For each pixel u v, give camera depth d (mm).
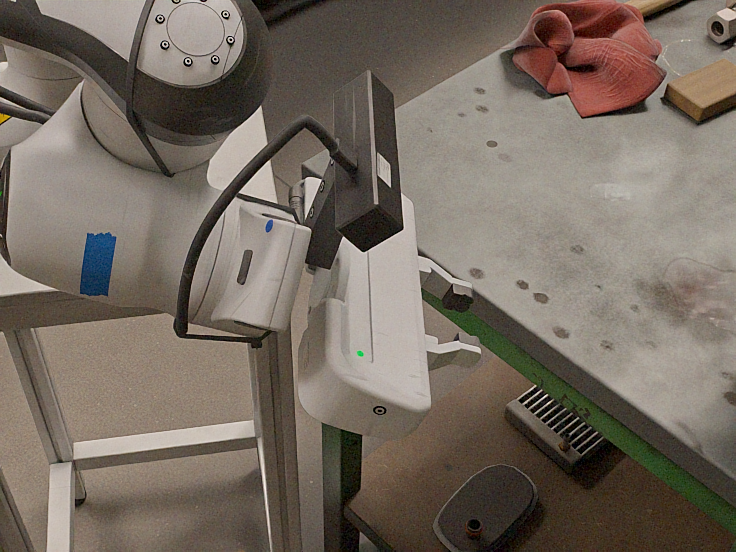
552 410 1741
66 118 656
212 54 573
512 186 1170
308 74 2799
